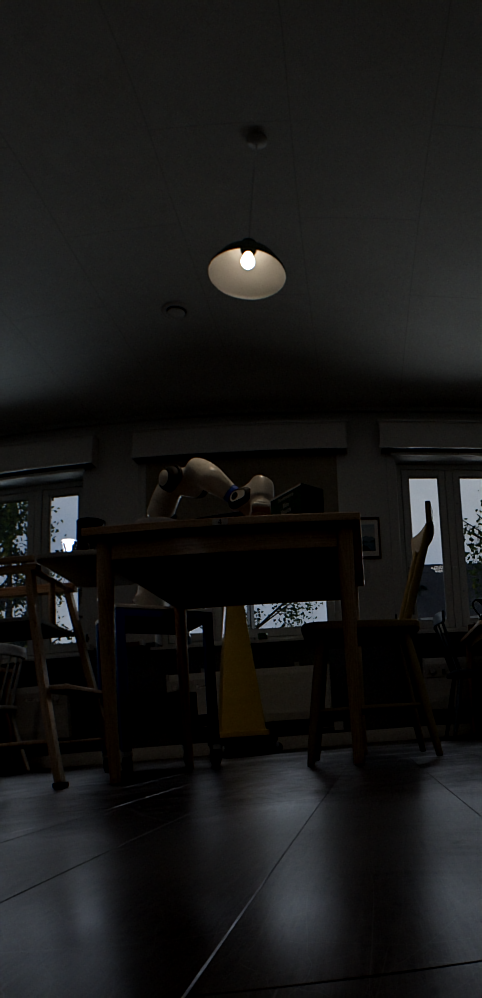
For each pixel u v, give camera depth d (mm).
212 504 4180
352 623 1667
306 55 1552
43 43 1349
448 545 4712
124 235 2329
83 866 479
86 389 3592
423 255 2825
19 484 4011
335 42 1513
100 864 485
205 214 2319
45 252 2285
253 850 516
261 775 1535
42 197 1938
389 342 3601
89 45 1371
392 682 4475
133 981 235
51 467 3941
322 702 2143
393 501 4474
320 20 1416
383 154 2122
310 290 3013
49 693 1649
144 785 1460
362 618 4432
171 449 4050
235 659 3476
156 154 1890
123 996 220
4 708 3437
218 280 1976
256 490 2046
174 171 2012
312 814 730
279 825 652
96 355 3248
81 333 3002
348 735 4402
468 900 329
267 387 3968
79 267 2463
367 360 3782
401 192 2366
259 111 1785
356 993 219
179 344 3316
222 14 1349
